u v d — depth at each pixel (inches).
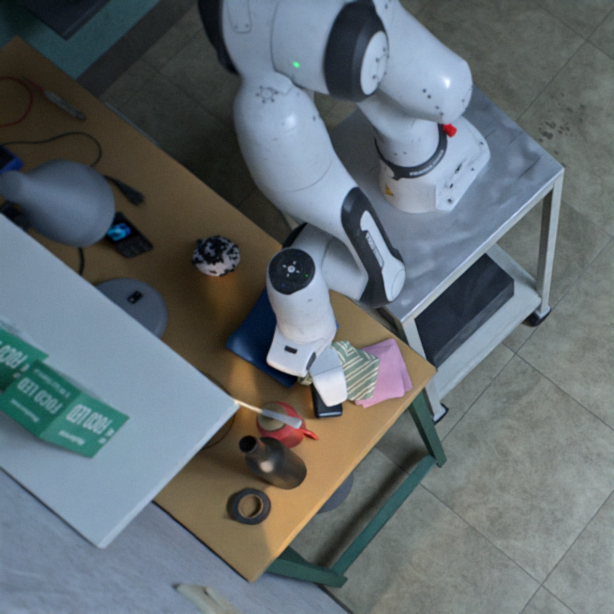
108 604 34.40
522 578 90.62
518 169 65.91
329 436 62.15
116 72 104.17
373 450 93.99
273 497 61.04
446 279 63.71
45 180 49.95
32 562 32.72
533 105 104.59
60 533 38.53
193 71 105.29
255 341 63.40
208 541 60.29
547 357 96.73
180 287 64.93
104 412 39.34
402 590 90.28
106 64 102.39
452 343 84.89
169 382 41.86
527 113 104.32
